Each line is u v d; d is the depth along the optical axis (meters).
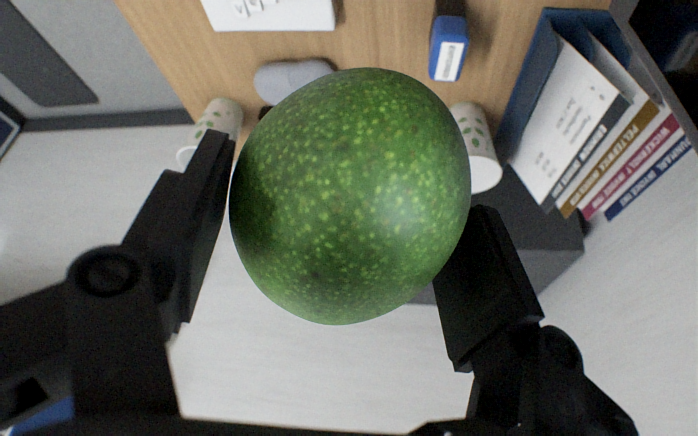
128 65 1.392
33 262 1.289
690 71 0.190
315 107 0.076
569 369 0.073
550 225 0.620
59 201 1.427
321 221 0.073
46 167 1.544
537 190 0.484
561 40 0.355
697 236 0.402
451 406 0.899
